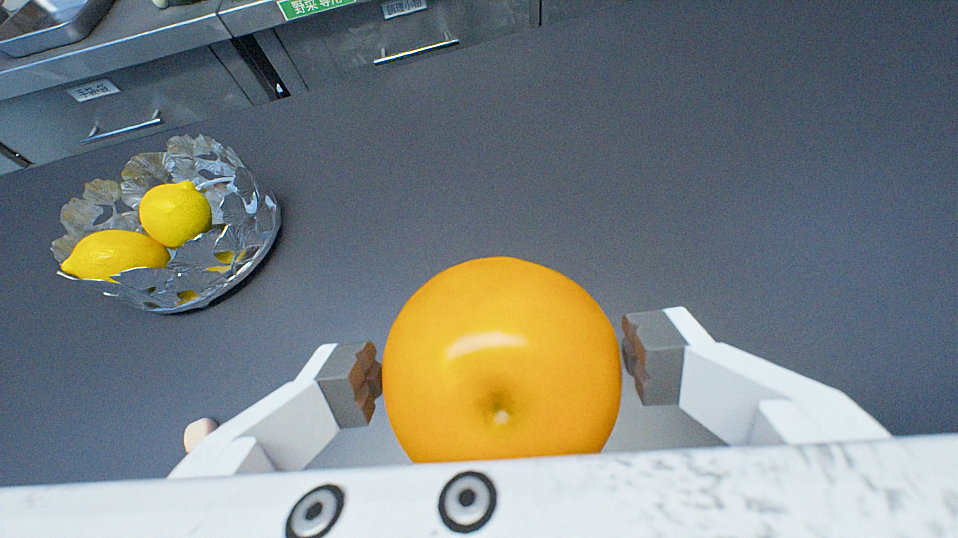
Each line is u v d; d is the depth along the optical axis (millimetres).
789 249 339
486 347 78
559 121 481
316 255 421
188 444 308
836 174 374
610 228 380
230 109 729
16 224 540
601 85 508
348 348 98
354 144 520
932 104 404
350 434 309
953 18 473
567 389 77
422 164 476
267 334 374
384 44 690
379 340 352
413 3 643
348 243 423
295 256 425
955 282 302
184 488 56
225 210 358
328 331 365
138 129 683
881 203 349
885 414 262
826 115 418
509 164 452
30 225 533
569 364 78
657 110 464
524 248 383
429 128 514
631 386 296
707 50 514
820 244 337
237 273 391
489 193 432
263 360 359
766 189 377
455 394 78
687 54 516
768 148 405
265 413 79
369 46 687
